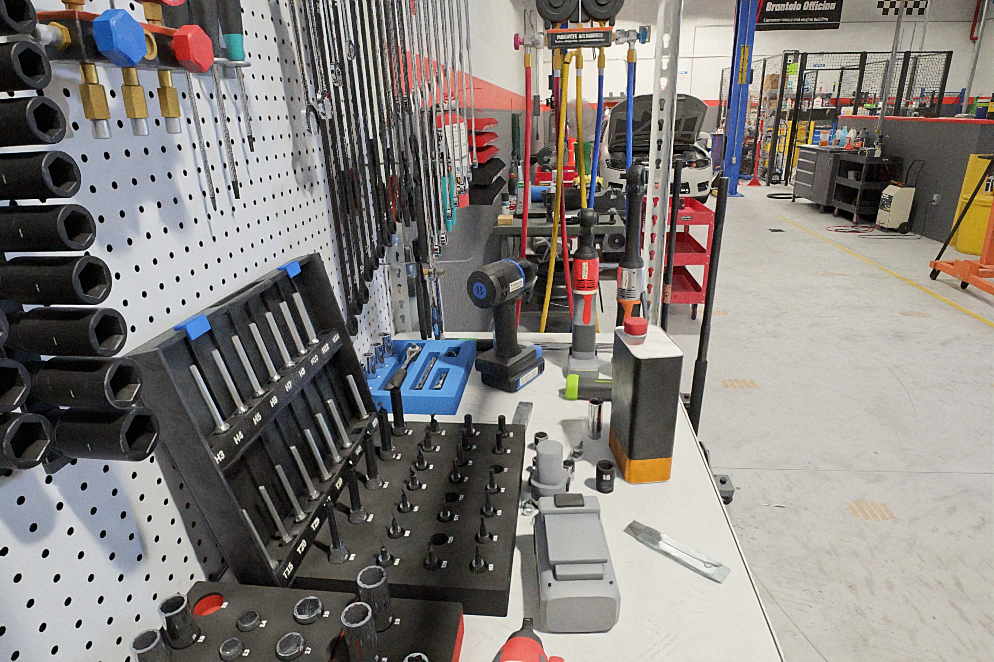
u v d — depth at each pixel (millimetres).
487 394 1016
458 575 569
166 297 546
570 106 13961
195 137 585
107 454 388
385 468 748
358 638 456
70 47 363
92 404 376
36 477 404
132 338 501
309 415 765
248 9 678
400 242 1243
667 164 1116
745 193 10052
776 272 5258
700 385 2019
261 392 641
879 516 2109
